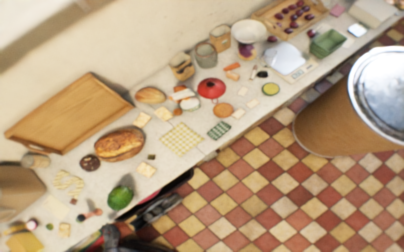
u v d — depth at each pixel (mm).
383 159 1650
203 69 1110
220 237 1594
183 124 1034
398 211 1534
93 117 1011
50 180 1015
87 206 970
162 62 1081
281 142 1748
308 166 1684
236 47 1130
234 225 1610
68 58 710
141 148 982
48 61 667
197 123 1037
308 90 1846
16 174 912
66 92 796
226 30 1032
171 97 841
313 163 1687
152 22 806
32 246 876
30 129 851
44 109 786
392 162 1637
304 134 1552
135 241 1533
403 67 904
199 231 1618
